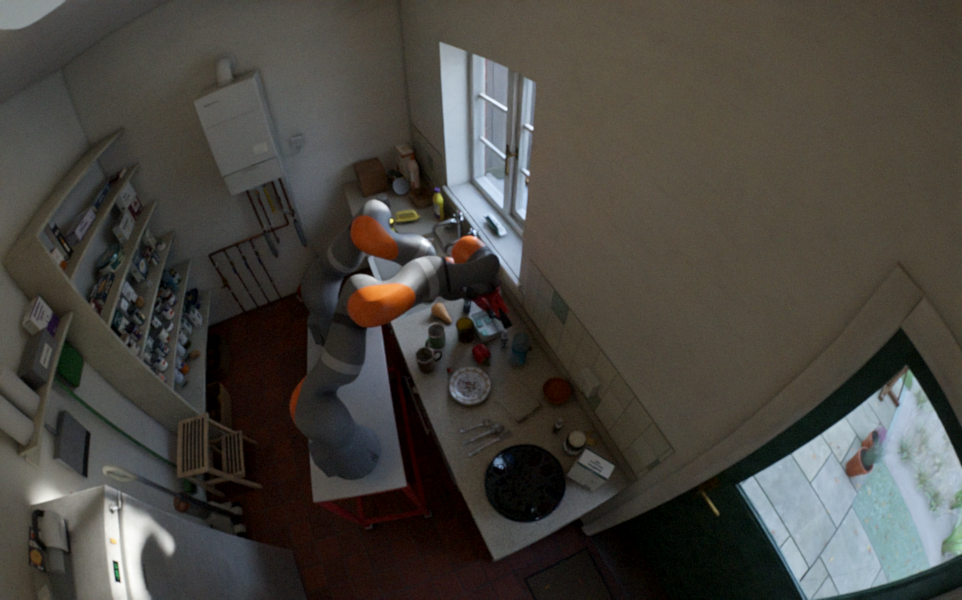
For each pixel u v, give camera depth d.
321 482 1.305
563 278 1.317
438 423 1.445
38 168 0.850
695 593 1.337
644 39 0.593
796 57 0.330
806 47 0.304
